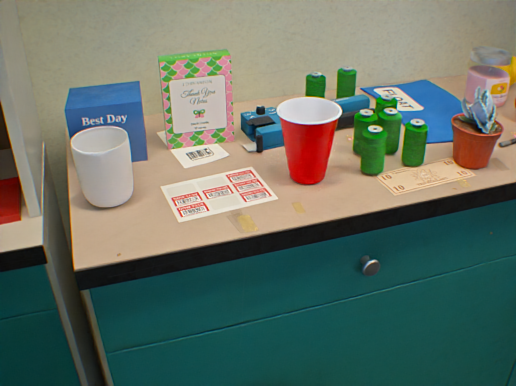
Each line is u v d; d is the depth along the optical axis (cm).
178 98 94.4
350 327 98.2
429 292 100.5
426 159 95.6
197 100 95.4
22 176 81.2
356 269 91.5
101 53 102.5
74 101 90.8
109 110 89.6
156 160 95.7
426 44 123.5
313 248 86.3
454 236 95.2
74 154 78.7
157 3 101.2
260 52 112.5
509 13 126.2
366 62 121.1
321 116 88.9
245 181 89.5
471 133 88.2
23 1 93.4
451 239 95.3
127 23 101.3
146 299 81.1
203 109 96.6
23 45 96.3
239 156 96.6
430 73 127.7
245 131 103.2
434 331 106.9
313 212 82.4
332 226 81.3
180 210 82.7
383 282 95.1
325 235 81.7
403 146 92.3
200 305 84.9
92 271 72.3
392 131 93.9
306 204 84.2
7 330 88.1
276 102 115.8
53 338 91.8
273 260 85.0
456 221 93.5
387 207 83.5
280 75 116.4
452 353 112.9
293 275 87.7
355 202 84.5
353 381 106.6
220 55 92.8
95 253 74.5
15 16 90.0
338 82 112.2
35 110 101.0
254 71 114.1
